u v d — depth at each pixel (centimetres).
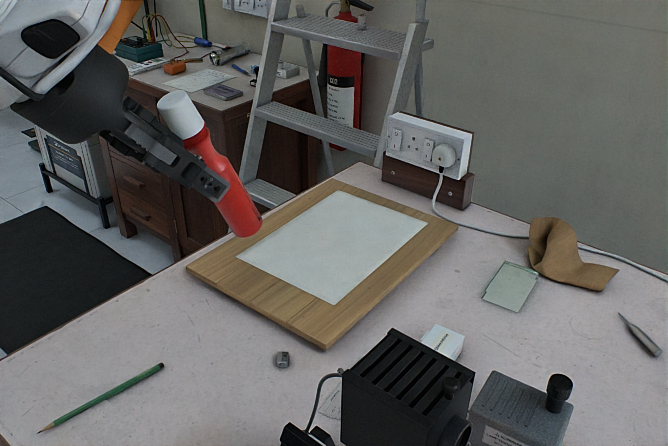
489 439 67.6
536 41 158.0
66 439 71.3
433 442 43.7
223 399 76.8
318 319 86.5
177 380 79.5
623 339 87.0
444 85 181.8
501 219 115.3
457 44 173.3
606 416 75.0
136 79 201.9
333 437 71.9
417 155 118.3
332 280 94.4
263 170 211.8
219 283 93.5
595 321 90.3
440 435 44.5
